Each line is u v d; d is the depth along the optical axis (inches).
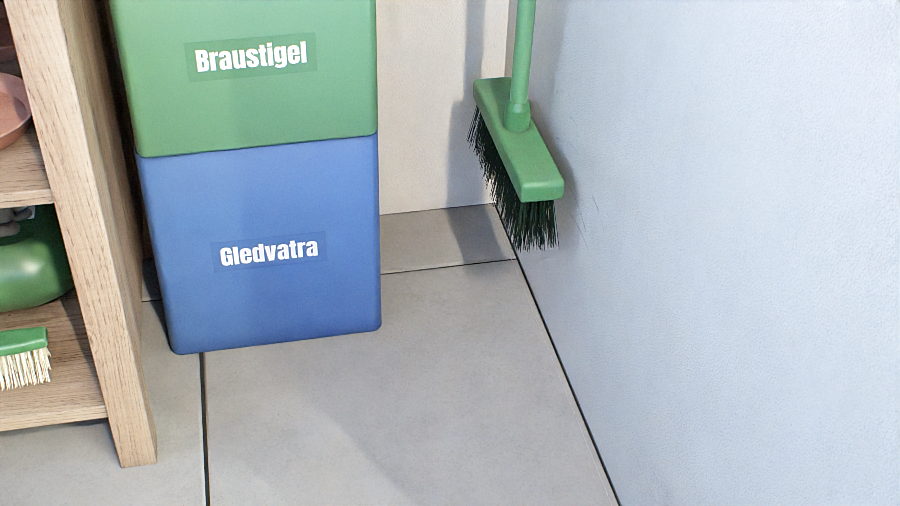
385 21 61.53
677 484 44.35
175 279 55.83
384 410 56.47
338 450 54.24
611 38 46.24
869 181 28.23
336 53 49.35
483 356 59.87
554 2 53.72
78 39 44.40
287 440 54.67
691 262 40.42
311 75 49.76
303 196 54.29
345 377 58.30
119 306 46.64
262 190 53.55
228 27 47.36
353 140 52.85
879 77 27.27
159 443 54.29
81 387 51.26
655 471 46.78
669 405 44.27
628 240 46.95
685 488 43.52
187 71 48.21
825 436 31.96
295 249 56.24
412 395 57.38
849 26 28.34
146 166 51.31
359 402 56.87
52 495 51.54
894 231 27.37
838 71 29.10
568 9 51.64
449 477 53.07
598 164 49.81
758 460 36.61
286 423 55.58
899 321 27.59
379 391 57.54
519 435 55.35
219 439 54.60
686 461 43.10
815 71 30.26
